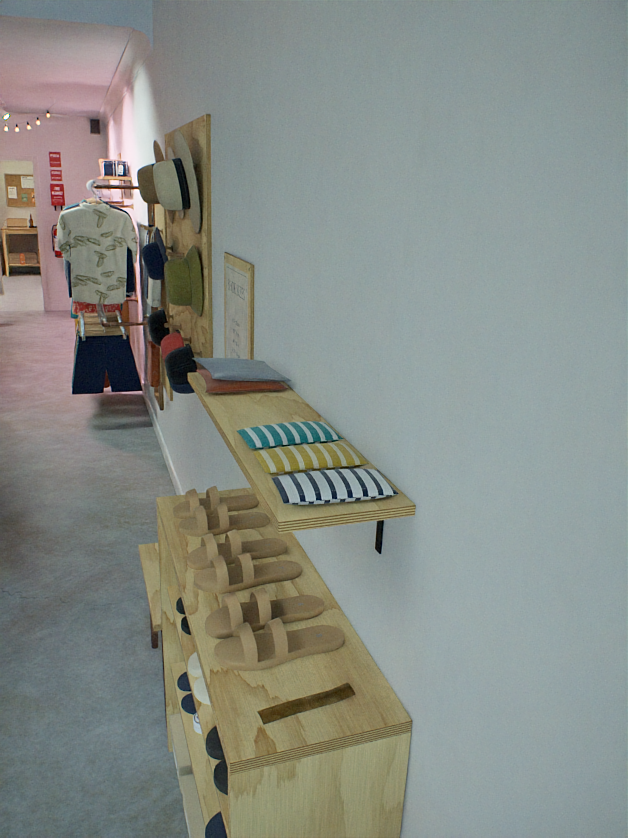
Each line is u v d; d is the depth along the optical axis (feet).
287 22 5.038
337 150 4.282
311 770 3.670
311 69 4.623
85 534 11.788
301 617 4.643
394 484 3.830
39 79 19.080
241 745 3.585
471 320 2.955
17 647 8.858
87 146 30.210
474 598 3.093
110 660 8.696
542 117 2.412
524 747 2.792
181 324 11.022
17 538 11.562
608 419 2.215
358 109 3.929
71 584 10.307
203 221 8.533
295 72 4.946
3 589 10.104
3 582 10.280
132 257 16.258
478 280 2.881
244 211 6.709
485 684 3.052
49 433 16.416
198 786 5.539
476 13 2.744
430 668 3.562
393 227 3.610
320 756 3.659
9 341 25.536
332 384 4.672
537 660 2.670
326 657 4.294
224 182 7.489
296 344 5.390
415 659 3.727
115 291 16.130
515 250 2.622
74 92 21.704
